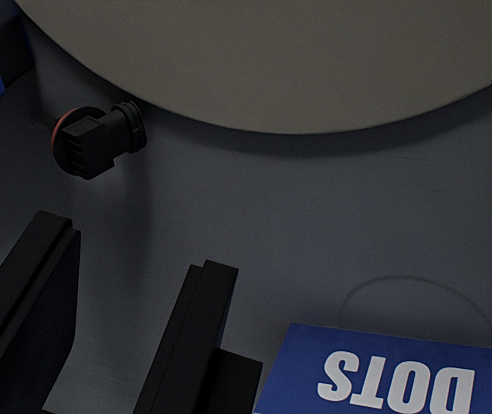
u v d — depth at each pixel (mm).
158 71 322
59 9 330
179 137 339
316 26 279
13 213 421
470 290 311
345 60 281
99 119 331
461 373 313
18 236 429
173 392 94
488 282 305
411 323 333
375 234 318
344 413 311
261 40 293
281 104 303
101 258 406
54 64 351
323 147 308
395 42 269
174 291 393
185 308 107
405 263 318
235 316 382
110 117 331
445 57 263
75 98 356
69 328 131
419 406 304
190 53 310
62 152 332
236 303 377
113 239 394
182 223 366
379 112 285
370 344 340
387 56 273
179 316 106
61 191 393
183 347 100
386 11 265
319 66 287
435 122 280
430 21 259
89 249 407
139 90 332
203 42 305
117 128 331
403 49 269
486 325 316
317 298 351
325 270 340
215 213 353
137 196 370
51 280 111
